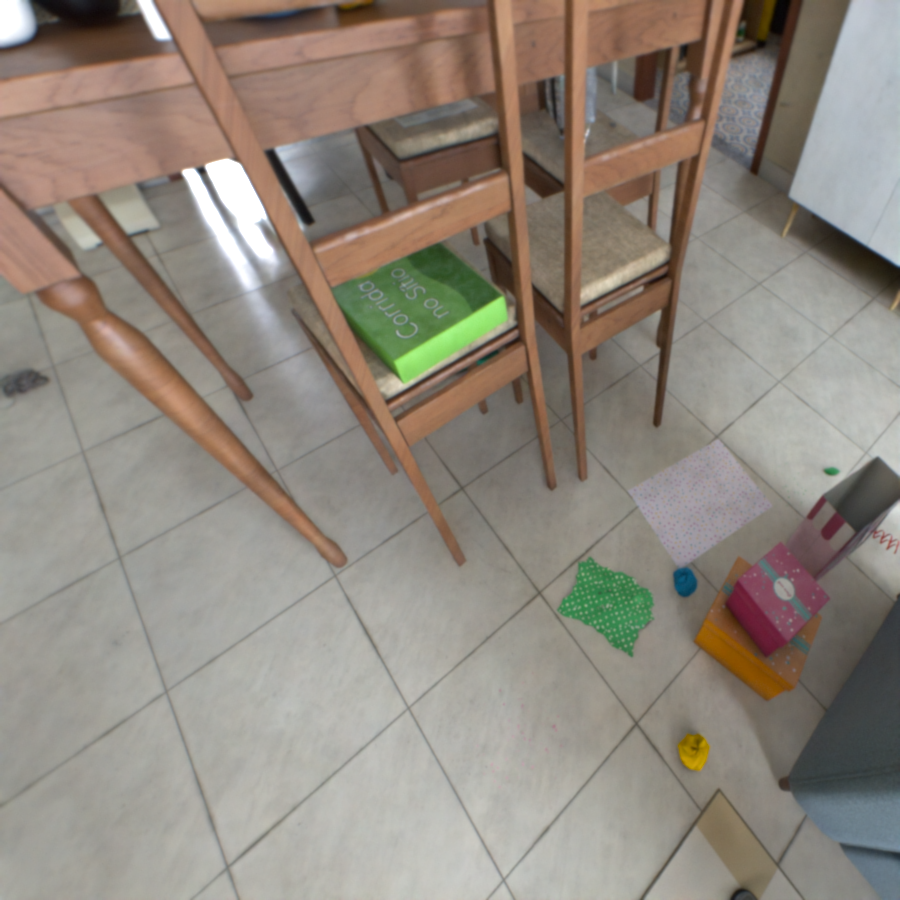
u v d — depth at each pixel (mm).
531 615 1027
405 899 766
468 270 775
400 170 1117
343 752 862
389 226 528
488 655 975
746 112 2573
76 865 747
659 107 1132
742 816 874
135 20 457
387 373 700
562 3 647
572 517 1163
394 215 527
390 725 892
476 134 1161
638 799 871
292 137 554
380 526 1098
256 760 842
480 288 755
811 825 878
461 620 1006
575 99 560
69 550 998
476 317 731
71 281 487
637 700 959
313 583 1014
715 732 943
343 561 1032
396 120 1102
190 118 487
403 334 684
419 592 1028
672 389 1426
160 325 1348
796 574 843
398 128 1087
